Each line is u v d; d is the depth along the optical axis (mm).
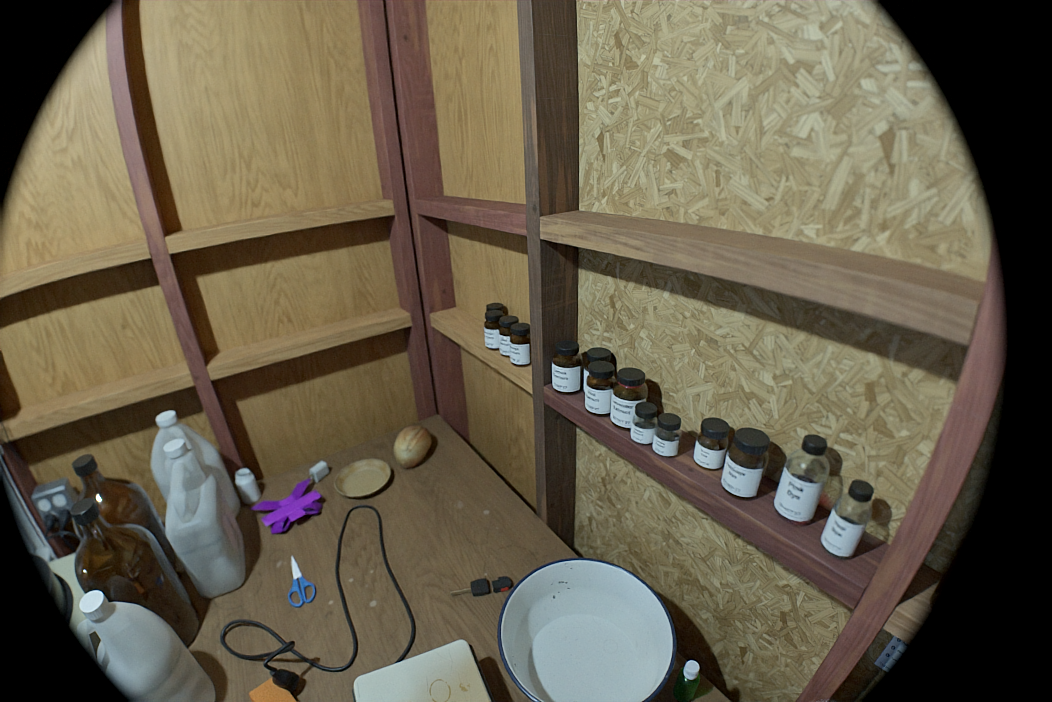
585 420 770
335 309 1262
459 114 1019
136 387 967
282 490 1159
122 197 906
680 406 693
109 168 873
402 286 1289
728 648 722
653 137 602
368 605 837
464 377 1420
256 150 1030
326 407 1340
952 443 316
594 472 943
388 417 1468
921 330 324
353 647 751
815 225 455
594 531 1004
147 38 825
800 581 572
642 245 563
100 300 941
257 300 1142
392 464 1238
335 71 1064
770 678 650
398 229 1197
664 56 548
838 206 428
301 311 1213
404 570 912
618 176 675
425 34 1032
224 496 943
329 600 849
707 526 705
